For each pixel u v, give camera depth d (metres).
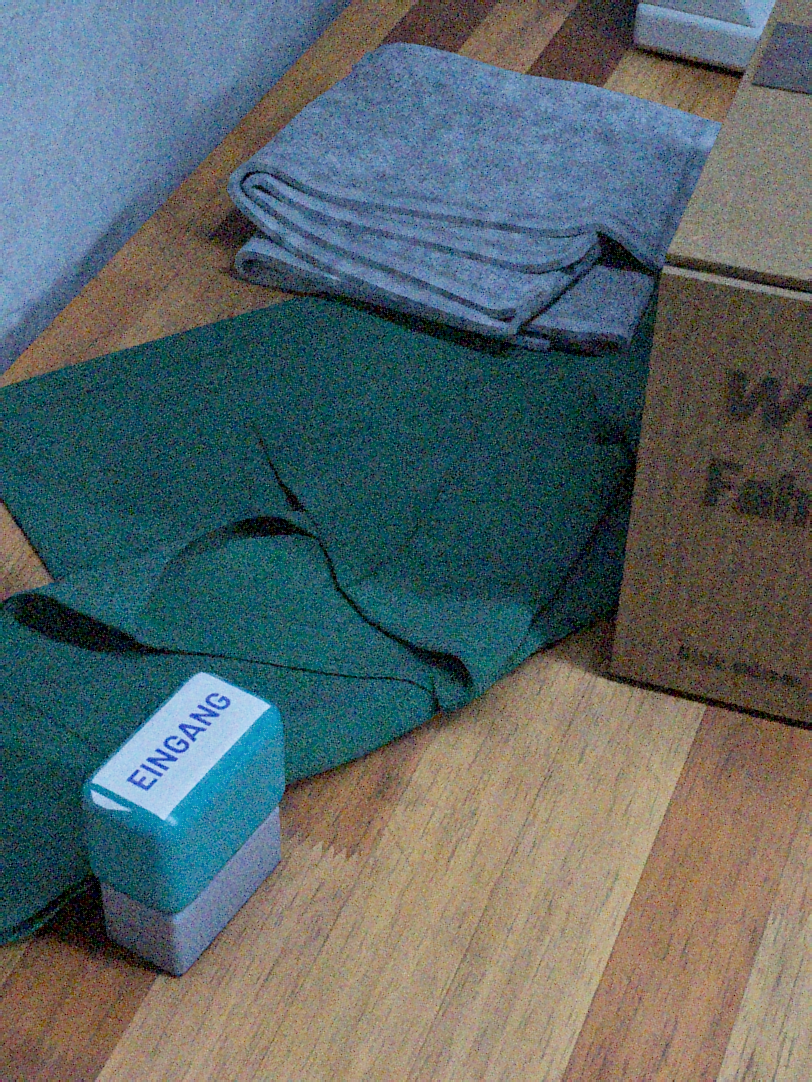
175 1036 0.572
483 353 0.827
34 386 0.804
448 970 0.591
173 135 1.004
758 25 1.000
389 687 0.664
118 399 0.798
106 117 0.927
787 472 0.601
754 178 0.602
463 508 0.732
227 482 0.760
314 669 0.678
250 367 0.817
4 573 0.722
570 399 0.790
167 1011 0.578
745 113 0.633
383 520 0.729
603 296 0.836
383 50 0.951
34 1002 0.580
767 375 0.580
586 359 0.798
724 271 0.567
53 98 0.872
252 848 0.595
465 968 0.592
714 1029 0.577
